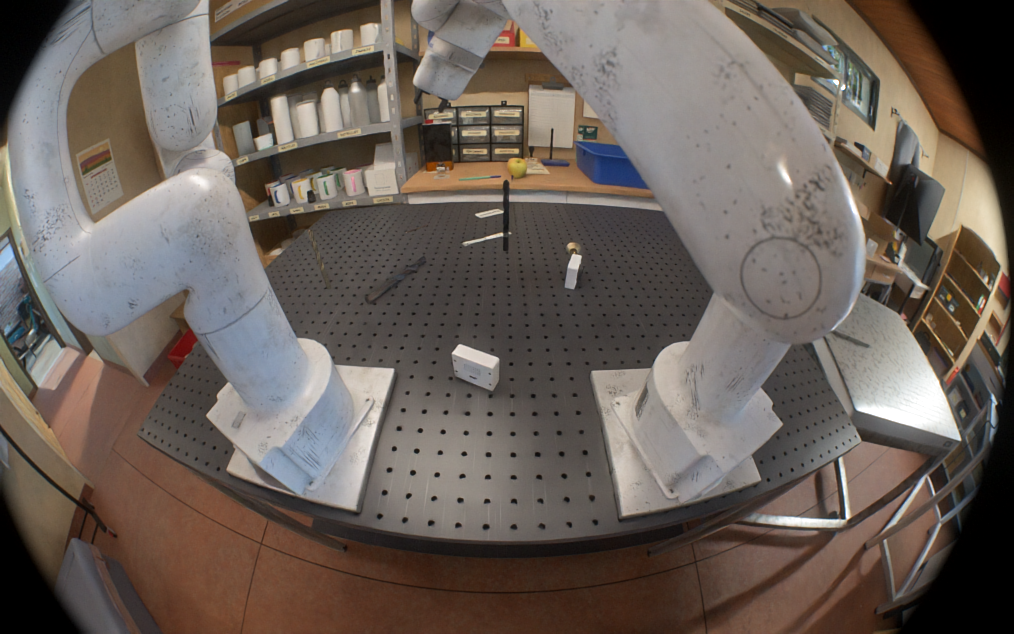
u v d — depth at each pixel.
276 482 0.235
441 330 0.439
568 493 0.252
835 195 0.050
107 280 0.085
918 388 0.249
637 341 0.412
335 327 0.447
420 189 0.955
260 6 0.552
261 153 0.934
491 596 0.703
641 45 0.075
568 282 0.509
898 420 0.231
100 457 0.694
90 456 0.651
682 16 0.059
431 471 0.274
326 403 0.249
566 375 0.369
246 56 0.910
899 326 0.464
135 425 0.979
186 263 0.130
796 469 0.216
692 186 0.089
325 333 0.436
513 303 0.487
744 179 0.071
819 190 0.053
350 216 0.847
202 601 0.443
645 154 0.102
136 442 0.896
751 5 0.467
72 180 0.055
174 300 1.549
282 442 0.200
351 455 0.270
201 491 0.834
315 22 0.862
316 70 0.880
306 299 0.509
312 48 0.732
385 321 0.457
